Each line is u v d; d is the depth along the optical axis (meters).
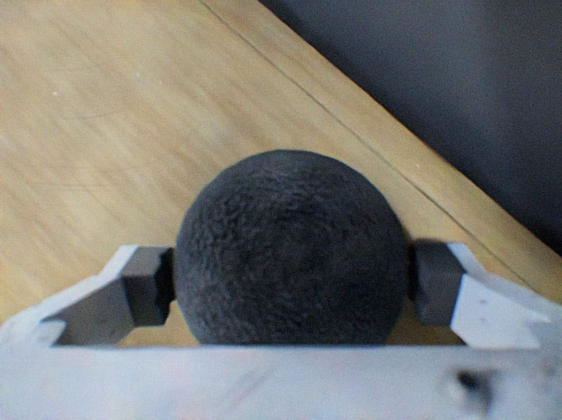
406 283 0.099
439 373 0.054
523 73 0.116
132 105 0.154
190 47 0.158
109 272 0.094
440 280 0.092
